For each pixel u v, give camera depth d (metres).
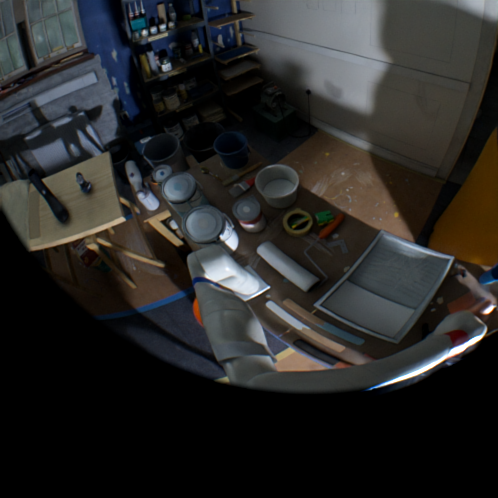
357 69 1.806
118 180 1.365
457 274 0.316
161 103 1.776
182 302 0.494
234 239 0.546
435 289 0.276
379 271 0.414
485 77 1.117
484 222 0.507
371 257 0.470
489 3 1.001
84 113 1.331
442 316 0.179
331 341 0.184
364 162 1.833
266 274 0.447
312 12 1.956
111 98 1.643
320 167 1.825
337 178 1.689
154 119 2.061
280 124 2.153
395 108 1.654
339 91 2.011
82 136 1.274
